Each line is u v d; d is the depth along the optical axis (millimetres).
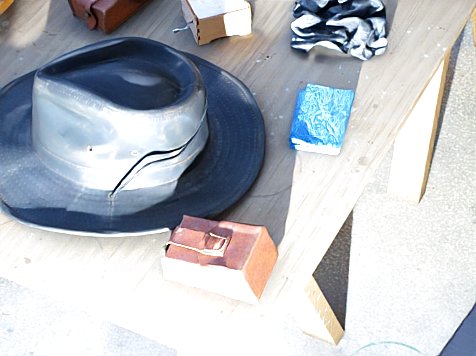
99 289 1335
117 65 1375
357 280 2202
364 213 2300
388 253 2239
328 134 1459
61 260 1361
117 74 1364
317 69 1543
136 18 1613
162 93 1367
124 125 1334
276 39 1580
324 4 1590
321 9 1608
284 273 1341
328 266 2224
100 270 1351
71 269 1353
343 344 2116
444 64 2124
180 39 1585
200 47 1574
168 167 1391
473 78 2520
